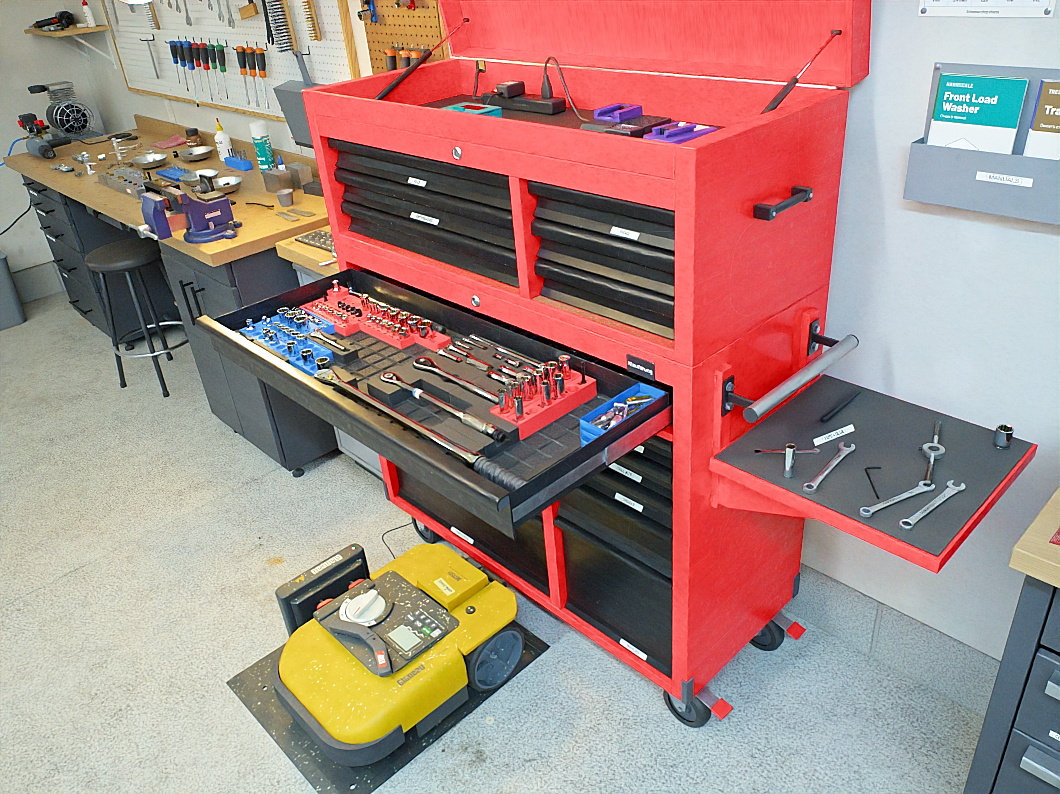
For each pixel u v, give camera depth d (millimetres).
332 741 1872
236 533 2808
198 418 3509
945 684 2008
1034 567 1174
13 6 4356
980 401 1659
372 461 2881
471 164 1652
